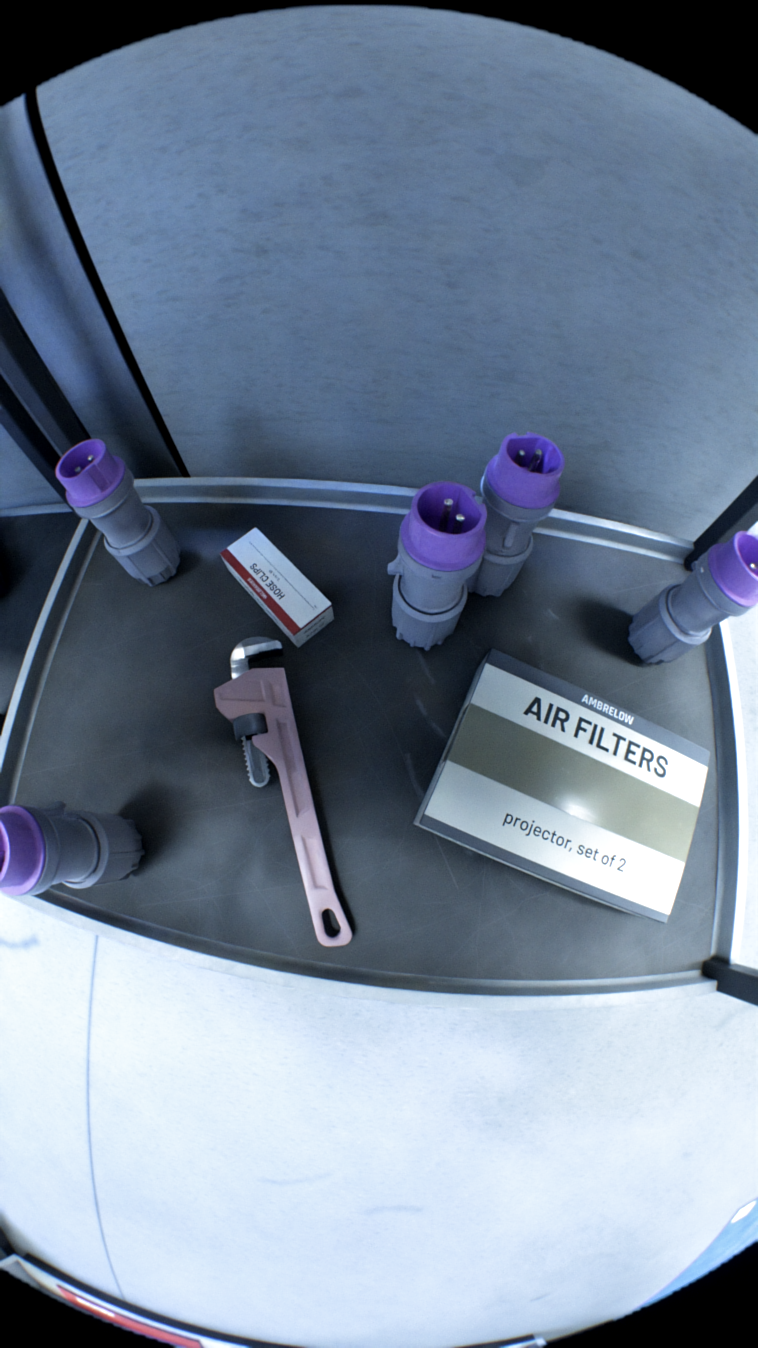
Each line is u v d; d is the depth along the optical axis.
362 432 0.411
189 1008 0.463
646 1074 0.403
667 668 0.380
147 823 0.349
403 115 0.125
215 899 0.329
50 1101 0.399
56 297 0.247
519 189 0.165
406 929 0.319
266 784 0.342
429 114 0.122
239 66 0.079
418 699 0.378
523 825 0.294
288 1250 0.320
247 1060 0.441
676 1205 0.284
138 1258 0.279
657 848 0.282
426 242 0.219
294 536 0.435
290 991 0.472
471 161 0.152
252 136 0.141
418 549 0.260
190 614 0.411
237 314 0.289
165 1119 0.406
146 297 0.267
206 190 0.181
